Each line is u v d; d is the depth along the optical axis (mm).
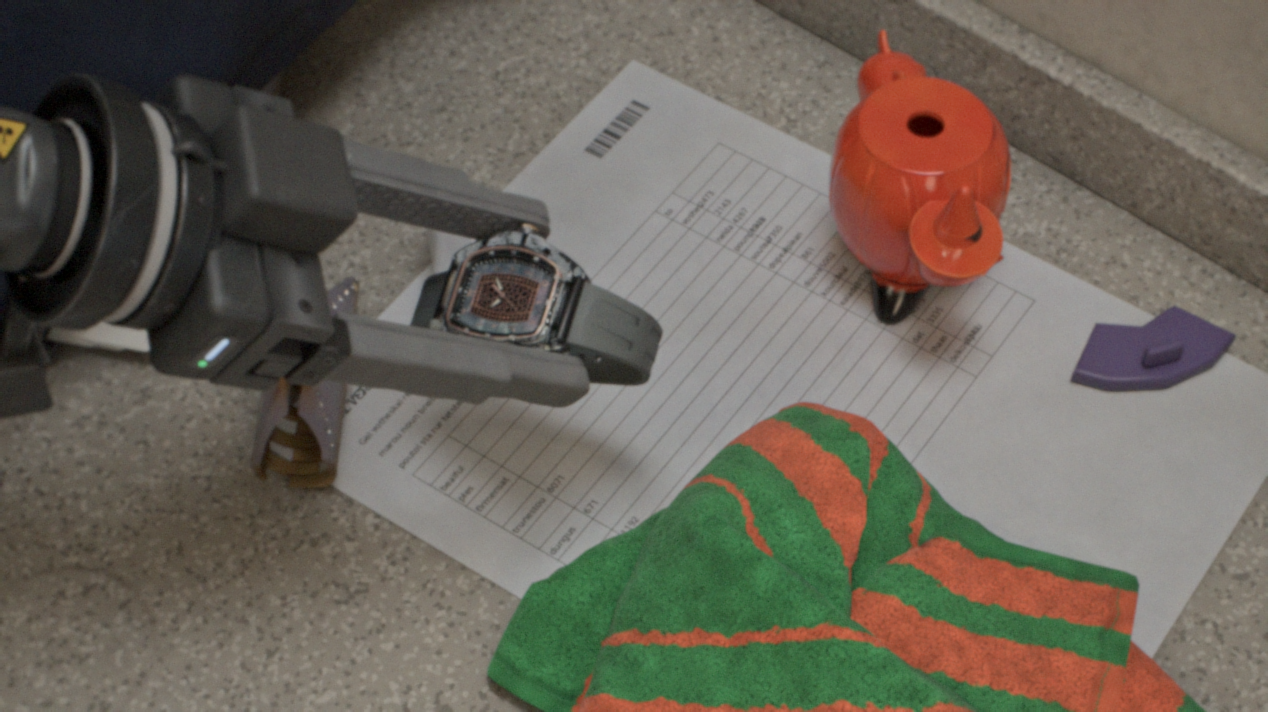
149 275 510
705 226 781
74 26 618
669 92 819
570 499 714
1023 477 724
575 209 784
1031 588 676
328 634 684
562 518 710
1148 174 767
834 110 816
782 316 759
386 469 719
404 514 709
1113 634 663
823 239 779
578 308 626
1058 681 649
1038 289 769
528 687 664
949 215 679
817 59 831
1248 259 765
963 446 730
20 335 553
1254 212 744
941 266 688
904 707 616
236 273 522
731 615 629
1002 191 715
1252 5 694
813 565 641
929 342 754
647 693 634
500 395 615
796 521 646
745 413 735
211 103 539
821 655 618
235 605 689
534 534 706
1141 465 728
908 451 728
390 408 733
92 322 513
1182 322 753
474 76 822
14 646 679
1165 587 701
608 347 628
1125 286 772
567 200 787
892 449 684
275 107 558
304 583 695
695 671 635
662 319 757
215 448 723
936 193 697
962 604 666
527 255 629
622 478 719
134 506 709
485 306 631
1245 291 773
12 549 699
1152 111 753
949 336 756
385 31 835
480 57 828
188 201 508
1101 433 735
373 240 775
